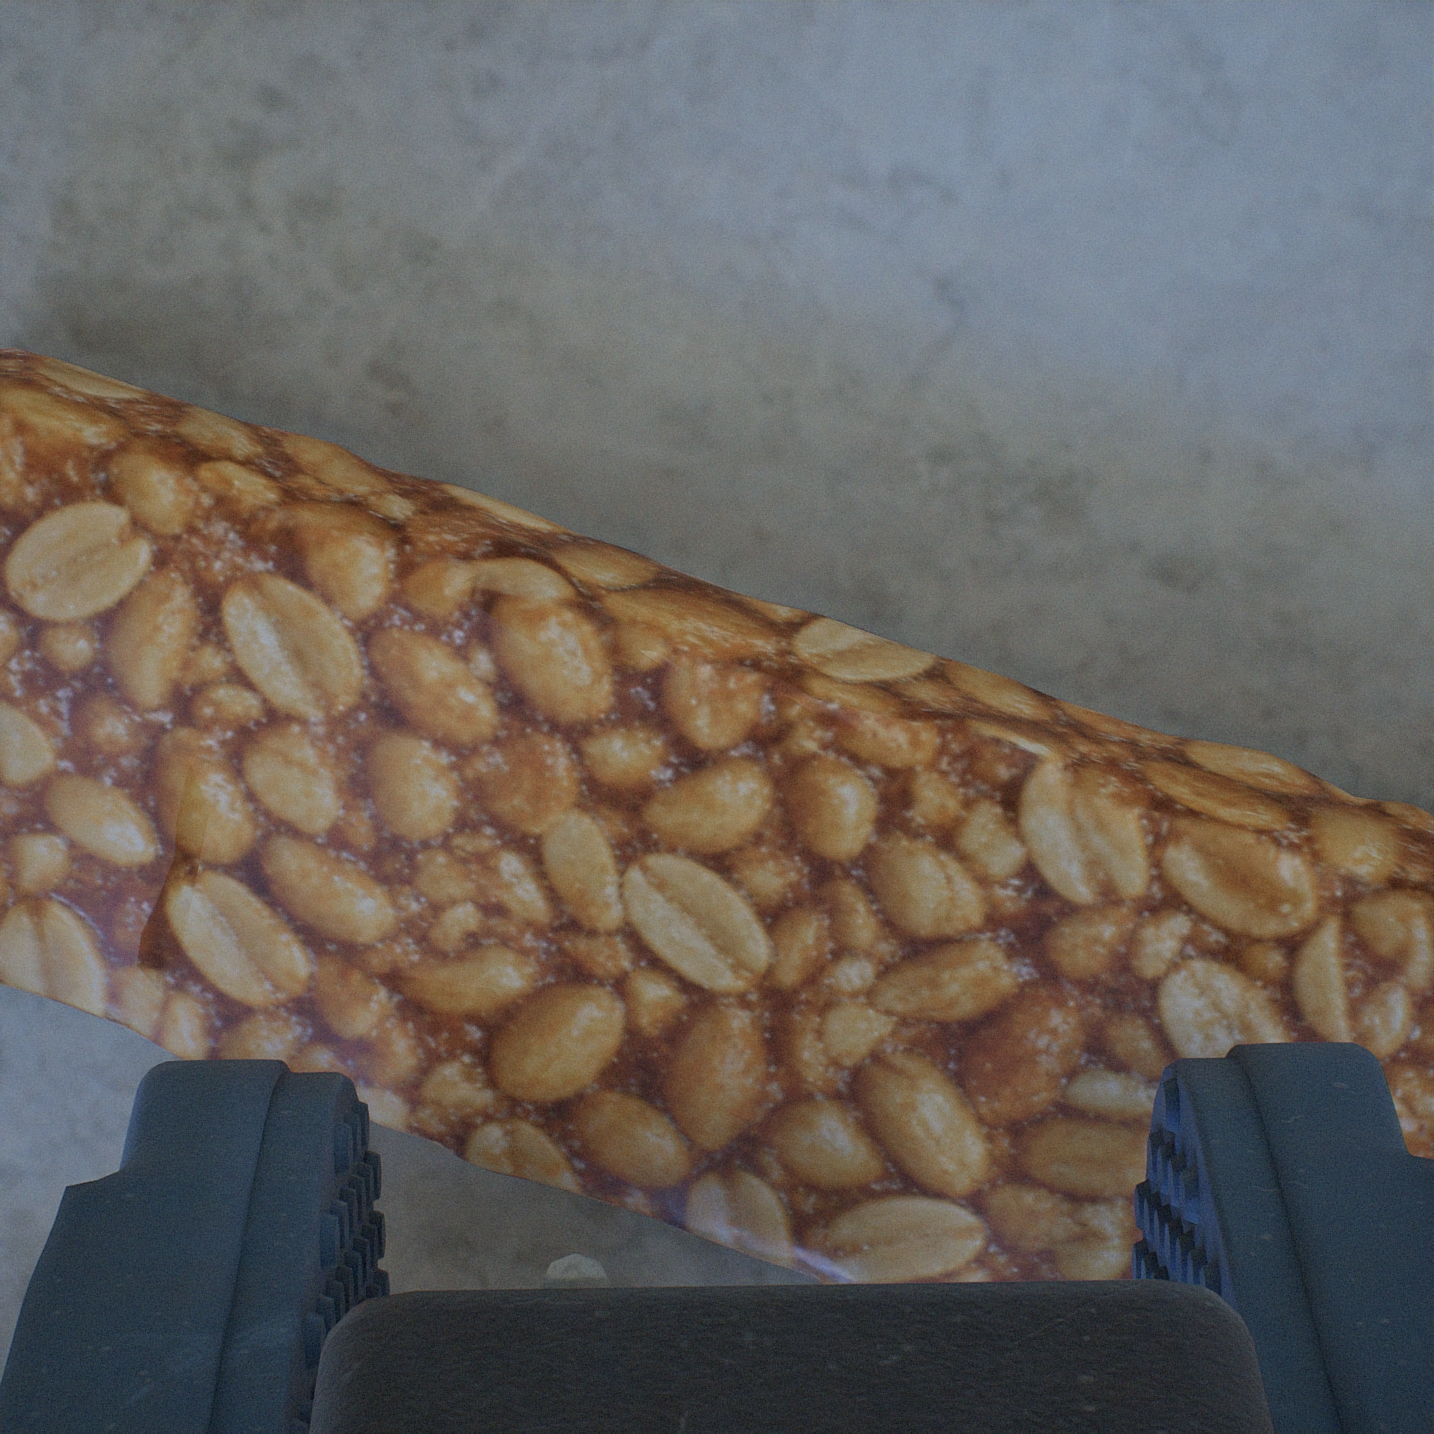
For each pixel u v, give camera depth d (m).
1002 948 0.233
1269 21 0.221
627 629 0.232
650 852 0.236
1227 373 0.230
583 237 0.237
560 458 0.243
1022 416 0.234
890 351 0.235
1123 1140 0.236
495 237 0.238
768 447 0.239
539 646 0.232
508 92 0.234
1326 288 0.226
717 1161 0.244
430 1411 0.122
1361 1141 0.186
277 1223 0.182
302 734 0.239
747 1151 0.243
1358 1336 0.170
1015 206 0.229
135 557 0.237
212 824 0.243
